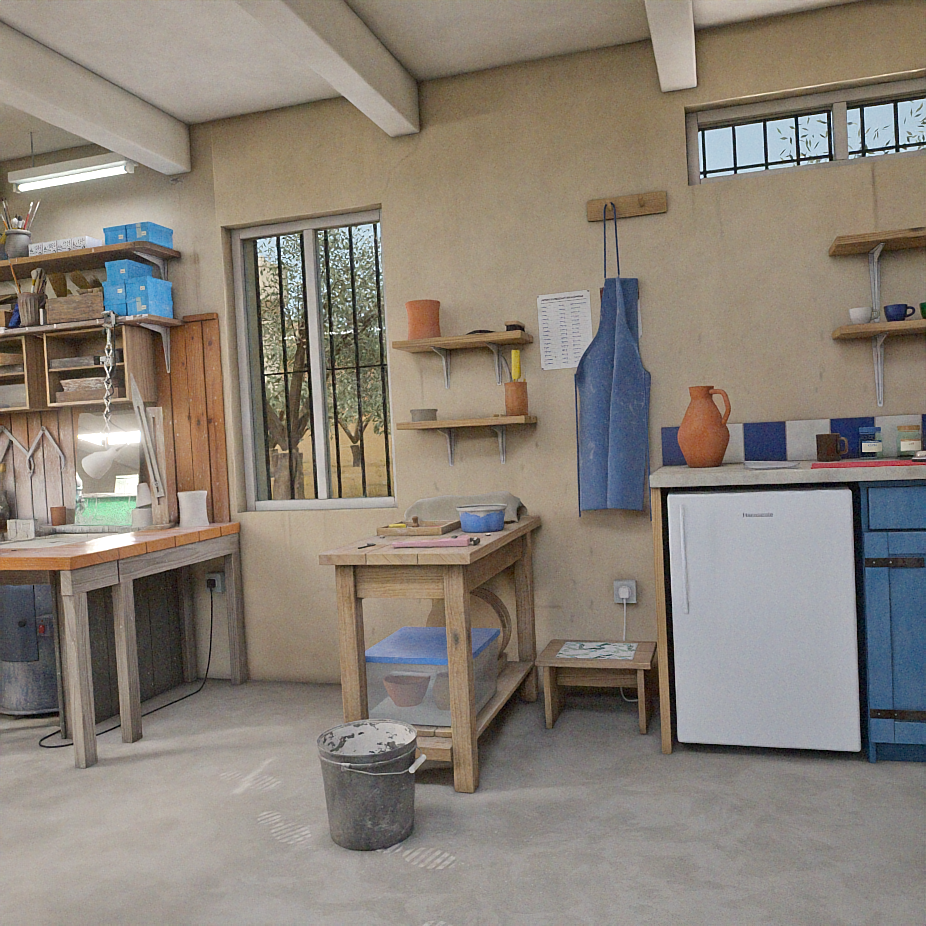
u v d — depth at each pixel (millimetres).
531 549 3377
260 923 1839
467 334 3249
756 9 2963
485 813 2325
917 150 2976
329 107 3553
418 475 3506
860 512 2512
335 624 3651
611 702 3217
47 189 4004
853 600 2492
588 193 3247
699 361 3153
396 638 2835
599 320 3256
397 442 3528
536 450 3353
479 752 2777
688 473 2623
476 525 2857
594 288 3257
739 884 1895
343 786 2137
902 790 2324
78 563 2806
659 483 2619
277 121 3627
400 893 1934
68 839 2289
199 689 3642
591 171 3240
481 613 3070
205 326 3764
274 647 3745
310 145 3586
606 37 3123
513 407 3213
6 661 3389
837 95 3044
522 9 2884
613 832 2175
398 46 3111
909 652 2462
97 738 3101
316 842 2204
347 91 2989
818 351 3029
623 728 2930
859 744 2505
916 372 2937
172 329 3816
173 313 3825
